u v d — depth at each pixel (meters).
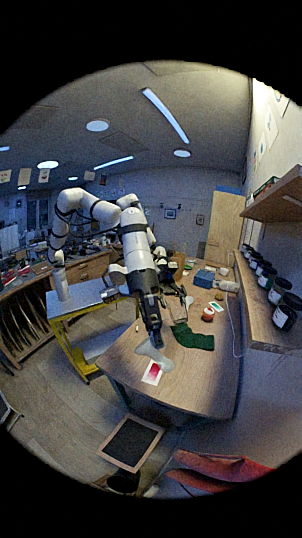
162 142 1.762
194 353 0.551
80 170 2.813
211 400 0.344
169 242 4.039
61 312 0.655
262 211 0.372
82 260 1.504
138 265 0.306
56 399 0.665
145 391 0.374
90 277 1.739
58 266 0.658
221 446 0.183
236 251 0.805
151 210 3.880
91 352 1.030
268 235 0.592
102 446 0.268
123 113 0.796
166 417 0.674
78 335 1.507
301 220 0.237
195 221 3.517
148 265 0.314
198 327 0.707
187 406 0.328
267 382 0.239
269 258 0.547
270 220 0.494
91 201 0.382
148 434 0.405
